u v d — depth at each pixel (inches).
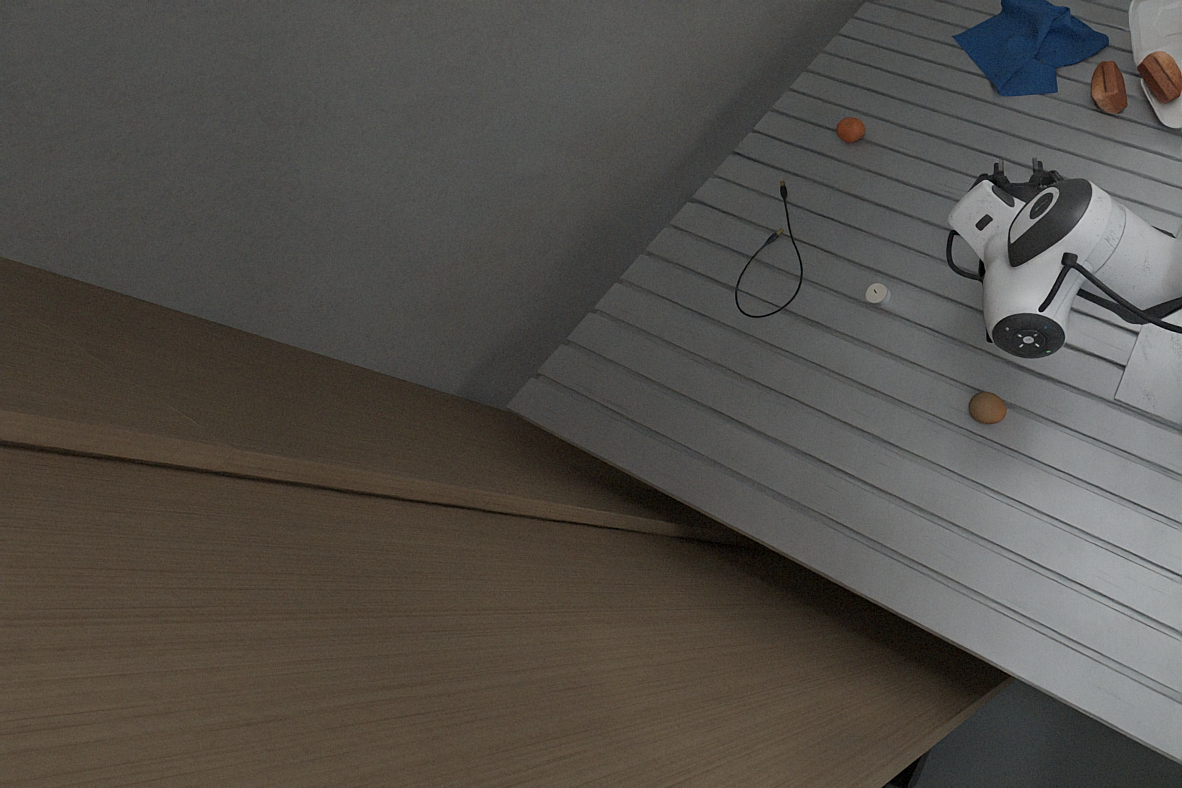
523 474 35.11
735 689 22.66
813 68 52.66
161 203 32.80
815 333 40.02
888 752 23.31
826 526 34.06
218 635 13.41
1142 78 49.44
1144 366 37.93
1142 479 34.95
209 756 10.50
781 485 35.22
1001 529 33.78
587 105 51.26
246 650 13.35
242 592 15.24
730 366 38.99
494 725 14.62
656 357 39.42
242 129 34.57
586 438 36.86
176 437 19.53
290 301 38.53
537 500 31.49
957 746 52.61
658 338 40.60
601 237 55.97
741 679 23.79
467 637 17.88
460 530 25.76
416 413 37.18
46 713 9.95
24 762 9.07
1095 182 45.76
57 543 13.96
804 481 35.31
